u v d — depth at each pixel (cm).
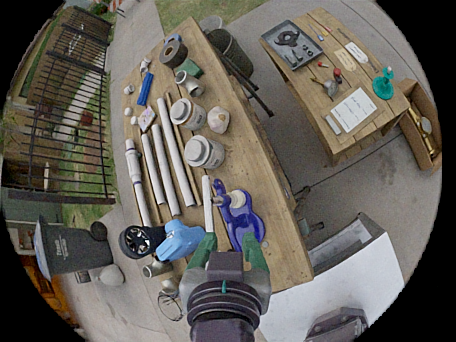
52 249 140.0
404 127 71.0
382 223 80.9
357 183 93.5
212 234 27.9
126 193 199.3
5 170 277.4
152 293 165.4
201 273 17.7
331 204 100.4
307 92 71.2
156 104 70.4
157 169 65.2
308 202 107.9
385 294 34.2
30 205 282.5
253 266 21.2
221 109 50.3
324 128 66.6
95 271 240.2
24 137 274.2
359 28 93.8
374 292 36.9
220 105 55.1
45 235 140.4
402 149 78.6
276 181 44.5
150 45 221.7
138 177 66.3
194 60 63.5
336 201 99.0
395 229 75.0
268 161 46.3
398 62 78.3
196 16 186.1
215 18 134.1
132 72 85.9
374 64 55.4
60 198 150.6
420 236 62.5
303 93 72.1
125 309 191.9
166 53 66.3
